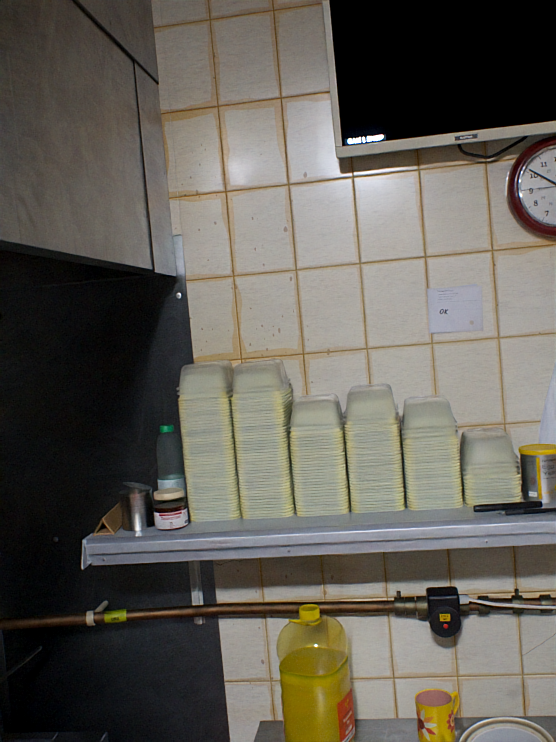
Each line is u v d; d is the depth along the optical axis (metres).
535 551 1.842
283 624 1.938
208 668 1.974
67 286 1.948
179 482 1.778
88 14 1.442
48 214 1.209
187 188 1.889
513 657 1.868
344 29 1.686
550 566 1.840
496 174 1.790
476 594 1.870
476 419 1.837
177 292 1.912
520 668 1.868
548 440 1.776
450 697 1.790
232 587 1.949
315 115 1.835
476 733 1.701
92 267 1.927
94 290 1.939
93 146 1.424
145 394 1.942
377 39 1.682
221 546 1.609
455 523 1.546
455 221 1.810
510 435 1.829
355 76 1.705
